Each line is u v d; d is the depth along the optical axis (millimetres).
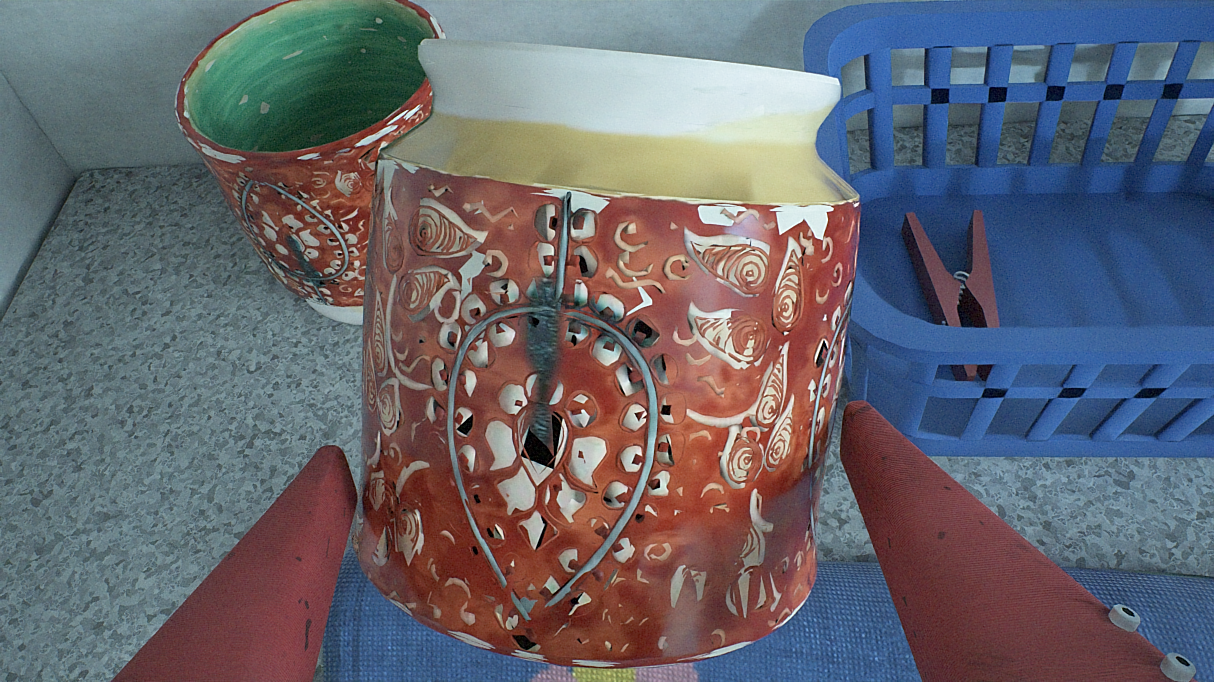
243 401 314
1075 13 287
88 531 288
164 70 359
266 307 340
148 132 385
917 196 340
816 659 230
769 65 350
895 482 132
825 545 265
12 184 364
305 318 335
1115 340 210
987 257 306
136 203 383
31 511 295
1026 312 304
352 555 257
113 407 318
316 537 134
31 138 376
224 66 300
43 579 279
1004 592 113
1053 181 332
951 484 130
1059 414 248
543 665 237
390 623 242
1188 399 278
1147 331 210
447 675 239
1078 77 350
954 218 332
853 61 348
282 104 325
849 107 310
